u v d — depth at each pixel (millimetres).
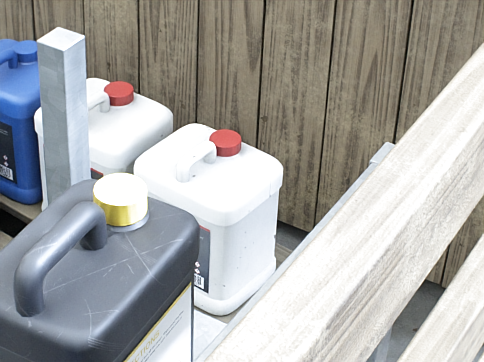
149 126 2064
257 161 1985
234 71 2283
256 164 1977
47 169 1181
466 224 2165
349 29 2076
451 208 695
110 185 905
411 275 661
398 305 659
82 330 805
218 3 2212
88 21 2435
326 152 2264
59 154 1157
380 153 949
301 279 563
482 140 709
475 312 934
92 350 805
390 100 2111
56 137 1145
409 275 657
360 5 2035
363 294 580
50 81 1106
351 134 2205
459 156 666
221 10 2217
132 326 846
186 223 911
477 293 953
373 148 2193
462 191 707
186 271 914
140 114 2094
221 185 1923
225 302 2017
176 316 930
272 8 2150
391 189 628
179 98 2408
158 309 885
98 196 893
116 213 890
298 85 2215
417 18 1985
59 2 2455
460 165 676
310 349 530
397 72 2068
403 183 633
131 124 2065
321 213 2358
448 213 692
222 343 525
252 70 2256
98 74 2505
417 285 685
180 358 971
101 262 868
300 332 532
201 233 1941
